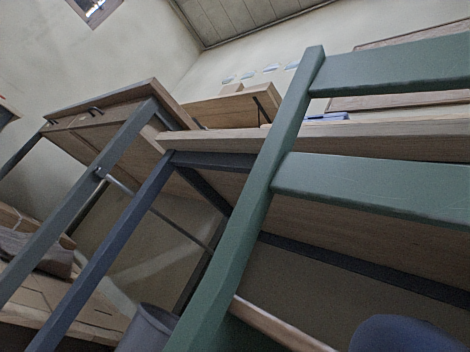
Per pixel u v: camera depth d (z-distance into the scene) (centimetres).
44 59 209.8
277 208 79.3
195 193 124.6
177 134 74.1
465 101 97.7
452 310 68.1
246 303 31.2
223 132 61.2
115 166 159.4
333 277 88.2
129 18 252.3
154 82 85.1
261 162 35.7
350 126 41.4
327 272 90.2
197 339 28.3
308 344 25.8
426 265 63.3
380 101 119.4
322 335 80.2
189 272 124.3
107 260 68.0
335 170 30.5
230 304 32.1
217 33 291.7
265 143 37.0
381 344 35.5
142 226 168.4
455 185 23.5
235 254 31.3
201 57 306.5
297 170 33.2
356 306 79.8
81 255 189.4
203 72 273.0
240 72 223.5
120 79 251.9
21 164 205.9
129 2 251.0
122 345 64.3
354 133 40.1
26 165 208.1
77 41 224.2
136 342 62.1
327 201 29.7
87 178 76.5
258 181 34.4
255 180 34.7
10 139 200.0
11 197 203.7
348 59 37.9
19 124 202.8
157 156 105.9
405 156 38.0
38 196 215.5
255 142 54.5
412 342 33.7
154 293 128.6
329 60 40.0
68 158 227.8
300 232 87.3
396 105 112.7
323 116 104.2
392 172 27.0
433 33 126.1
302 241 94.3
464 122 31.9
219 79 239.3
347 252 81.8
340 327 78.9
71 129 134.6
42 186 216.7
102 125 104.7
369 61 35.5
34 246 69.1
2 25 191.7
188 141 70.0
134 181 168.8
